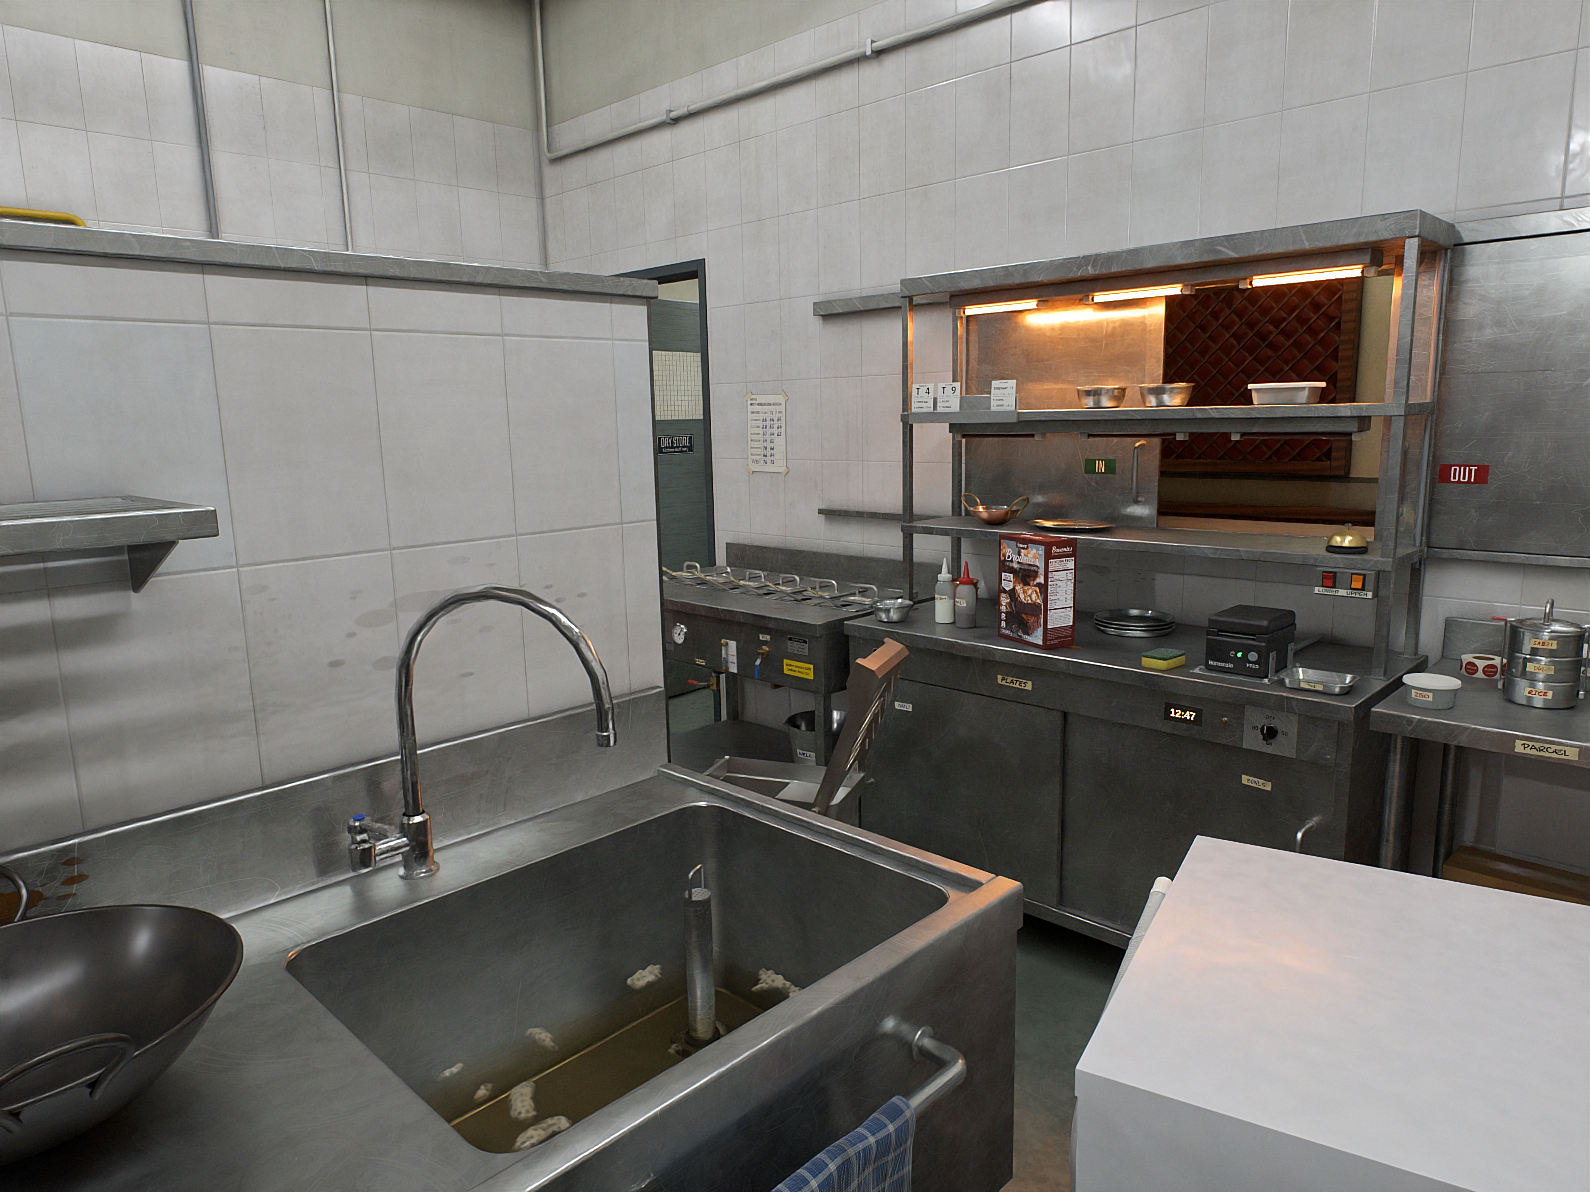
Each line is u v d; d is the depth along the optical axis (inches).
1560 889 89.15
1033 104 120.87
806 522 156.10
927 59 130.03
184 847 50.35
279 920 51.36
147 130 146.56
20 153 136.68
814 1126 42.56
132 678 48.78
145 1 144.77
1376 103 96.76
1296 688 88.35
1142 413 102.79
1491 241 91.29
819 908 60.04
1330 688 86.35
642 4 165.44
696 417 297.85
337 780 55.41
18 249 43.89
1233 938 46.42
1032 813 107.89
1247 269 97.32
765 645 128.70
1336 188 100.07
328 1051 40.55
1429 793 101.80
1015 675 106.64
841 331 146.06
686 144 162.86
